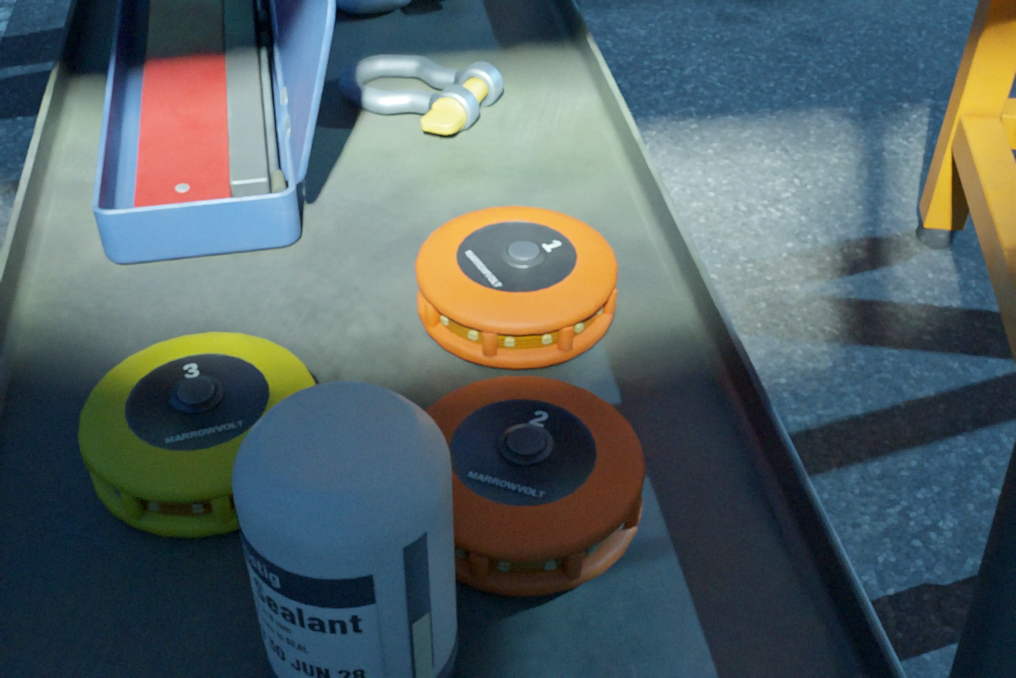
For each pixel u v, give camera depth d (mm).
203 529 466
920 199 1098
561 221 587
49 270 611
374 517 330
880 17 1398
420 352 563
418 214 653
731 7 1417
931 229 1029
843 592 438
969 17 1400
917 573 761
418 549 344
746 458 511
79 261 617
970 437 857
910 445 850
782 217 1073
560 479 455
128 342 567
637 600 452
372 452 339
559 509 441
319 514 327
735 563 466
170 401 485
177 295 595
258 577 354
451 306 539
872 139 1181
